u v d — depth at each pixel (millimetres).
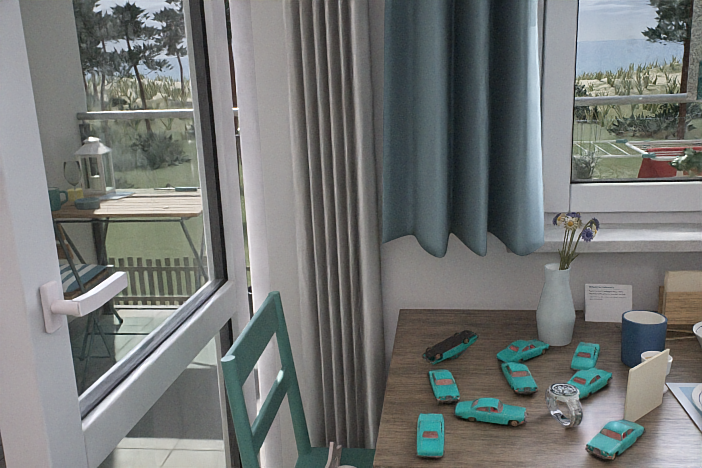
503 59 1478
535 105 1434
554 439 1173
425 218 1502
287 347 1655
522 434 1191
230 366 1281
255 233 1848
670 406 1265
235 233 1764
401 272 1774
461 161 1541
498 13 1497
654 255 1689
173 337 1422
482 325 1659
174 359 1405
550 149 1688
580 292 1732
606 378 1337
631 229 1666
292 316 1840
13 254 923
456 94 1555
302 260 1632
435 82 1385
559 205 1718
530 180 1440
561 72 1642
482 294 1763
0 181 900
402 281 1780
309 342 1698
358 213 1626
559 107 1662
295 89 1539
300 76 1563
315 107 1602
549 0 1607
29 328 951
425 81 1428
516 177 1436
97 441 1120
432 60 1382
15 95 918
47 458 997
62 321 1003
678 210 1689
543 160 1696
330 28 1505
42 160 974
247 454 1319
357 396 1737
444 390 1305
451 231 1659
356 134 1542
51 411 998
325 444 1828
